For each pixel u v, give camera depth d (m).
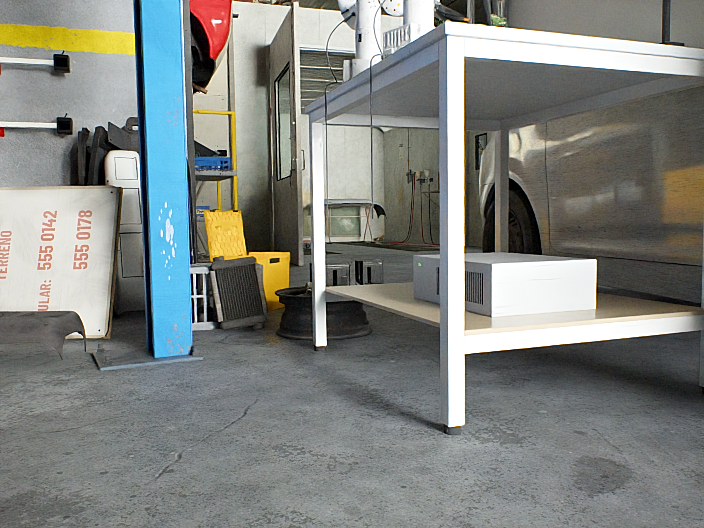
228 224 3.510
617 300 1.847
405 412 1.570
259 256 3.604
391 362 2.118
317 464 1.245
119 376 1.982
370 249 10.005
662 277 2.172
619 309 1.670
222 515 1.035
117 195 2.722
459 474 1.186
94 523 1.014
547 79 1.775
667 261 2.121
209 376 1.964
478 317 1.572
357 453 1.300
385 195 13.868
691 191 1.972
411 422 1.492
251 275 2.796
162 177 2.162
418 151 12.181
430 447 1.328
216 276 2.760
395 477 1.176
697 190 1.946
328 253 8.944
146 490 1.136
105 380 1.934
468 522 0.999
